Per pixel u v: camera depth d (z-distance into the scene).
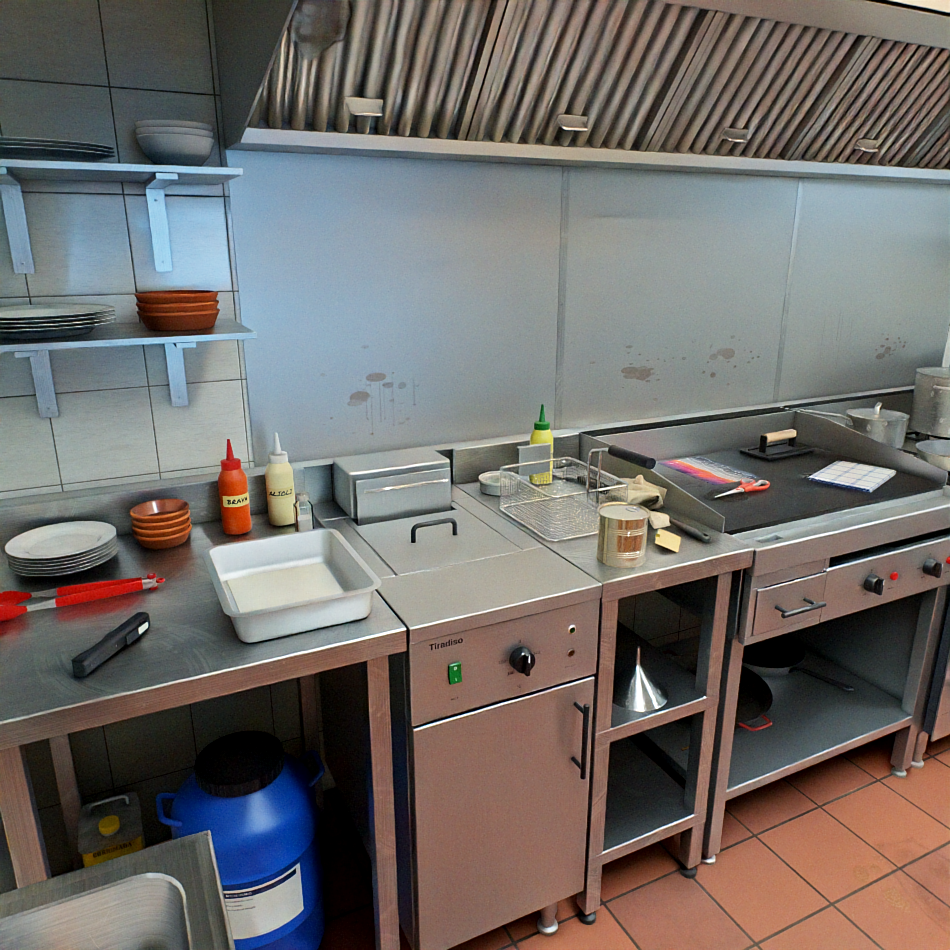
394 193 1.834
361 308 1.874
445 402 2.045
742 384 2.509
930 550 1.934
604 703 1.602
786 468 2.200
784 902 1.840
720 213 2.281
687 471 2.168
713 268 2.326
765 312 2.468
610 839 1.768
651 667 1.865
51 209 1.539
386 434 1.993
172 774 1.987
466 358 2.037
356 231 1.818
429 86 1.636
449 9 1.510
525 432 2.183
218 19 1.523
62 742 1.708
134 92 1.548
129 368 1.682
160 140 1.411
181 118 1.597
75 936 0.809
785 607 1.733
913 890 1.874
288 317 1.802
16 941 0.783
